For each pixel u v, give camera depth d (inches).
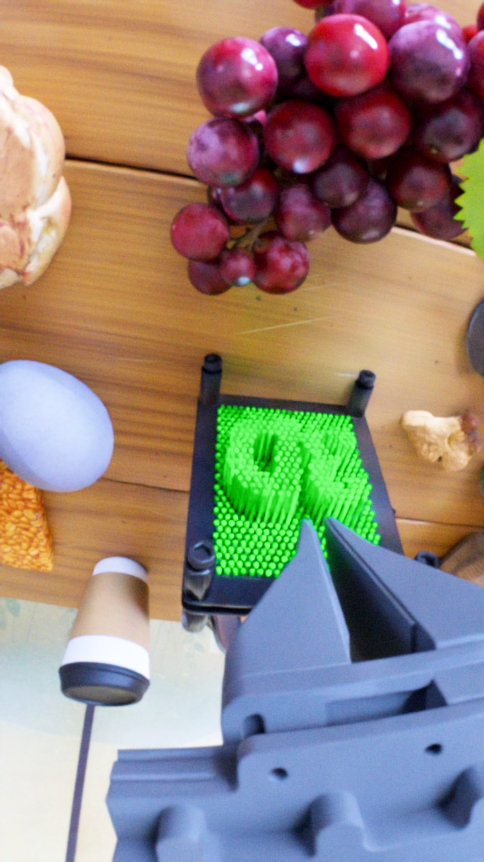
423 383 10.55
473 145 4.92
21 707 40.01
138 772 2.30
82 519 13.80
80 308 9.34
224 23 6.09
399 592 3.58
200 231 6.30
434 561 6.73
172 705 44.76
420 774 2.12
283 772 2.17
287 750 2.10
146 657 13.14
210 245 6.44
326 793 2.12
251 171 5.34
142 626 13.54
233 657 3.02
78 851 32.86
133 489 12.89
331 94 4.39
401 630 3.30
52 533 14.31
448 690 2.40
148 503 13.28
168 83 6.68
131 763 2.38
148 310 9.39
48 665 43.66
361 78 4.11
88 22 6.00
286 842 2.07
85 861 32.35
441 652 2.69
